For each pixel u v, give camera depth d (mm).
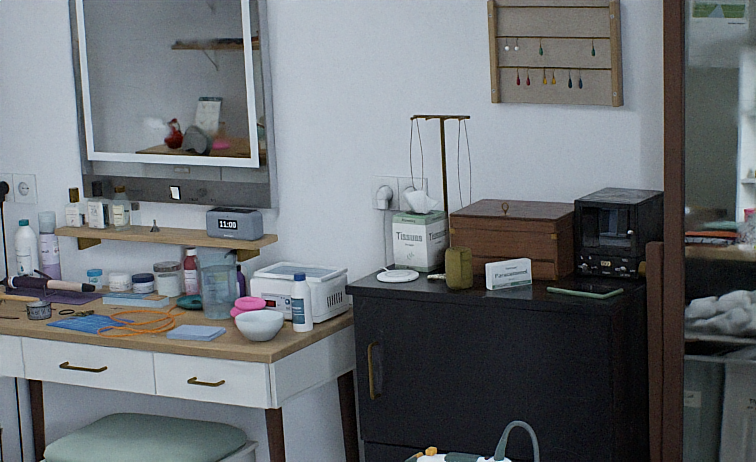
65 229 5095
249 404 4473
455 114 4567
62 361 4733
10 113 5248
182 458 4594
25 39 5170
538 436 4137
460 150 4580
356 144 4719
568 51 4375
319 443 4955
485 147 4545
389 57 4624
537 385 4114
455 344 4194
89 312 4858
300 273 4578
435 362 4228
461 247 4214
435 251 4384
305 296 4566
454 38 4527
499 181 4545
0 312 4930
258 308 4650
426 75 4584
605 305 3986
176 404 5162
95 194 5051
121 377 4649
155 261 5099
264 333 4494
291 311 4668
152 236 4949
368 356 4269
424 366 4244
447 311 4187
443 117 4446
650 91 4309
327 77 4721
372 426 4345
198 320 4744
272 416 4496
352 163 4736
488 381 4171
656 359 4118
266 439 5037
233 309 4668
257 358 4420
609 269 4213
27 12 5148
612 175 4398
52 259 5175
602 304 3995
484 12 4475
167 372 4575
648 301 4100
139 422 4873
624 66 4328
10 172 5290
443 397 4236
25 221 5202
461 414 4222
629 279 4198
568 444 4105
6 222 5334
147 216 5082
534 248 4234
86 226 5120
